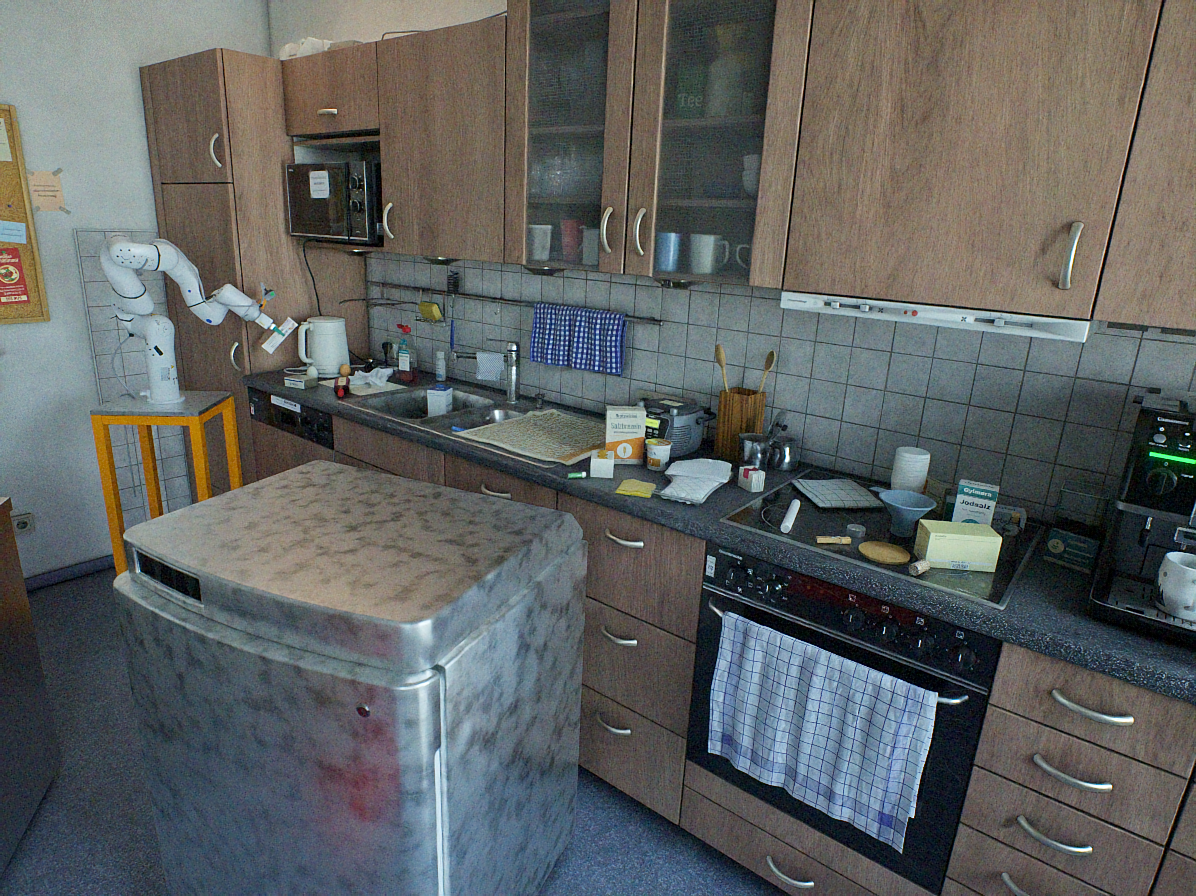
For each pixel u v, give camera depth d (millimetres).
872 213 1481
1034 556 1503
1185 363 1468
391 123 2363
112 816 1916
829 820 1559
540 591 1456
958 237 1390
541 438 2177
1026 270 1330
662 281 1874
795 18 1498
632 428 1945
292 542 1367
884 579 1373
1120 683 1158
